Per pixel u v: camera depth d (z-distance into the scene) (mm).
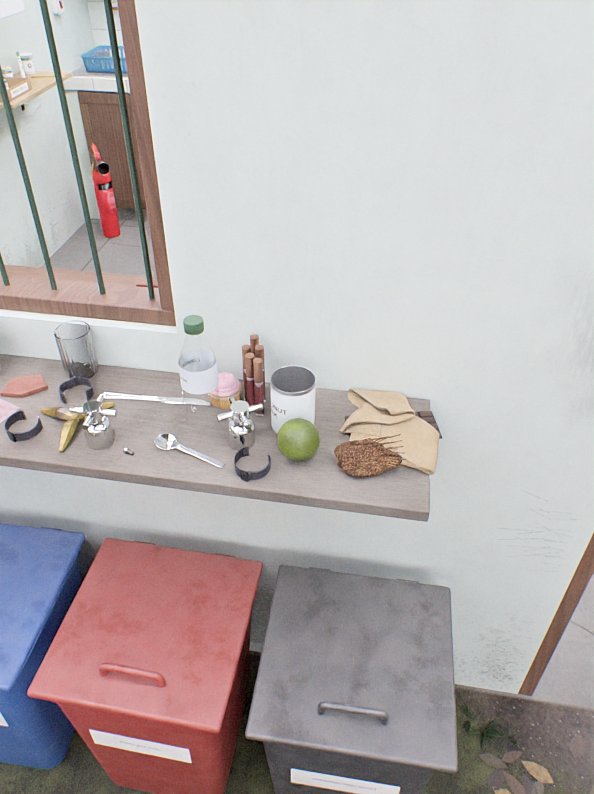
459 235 996
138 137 1006
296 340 1171
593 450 1213
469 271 1030
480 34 825
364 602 1401
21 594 1415
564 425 1188
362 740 1178
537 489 1299
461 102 878
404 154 934
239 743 1687
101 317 1239
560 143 889
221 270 1106
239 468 1060
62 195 3873
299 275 1087
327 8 836
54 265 3731
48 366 1277
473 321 1085
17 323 1258
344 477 1044
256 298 1129
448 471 1309
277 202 1012
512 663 1701
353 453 1041
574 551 1393
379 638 1335
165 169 1010
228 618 1370
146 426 1139
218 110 940
